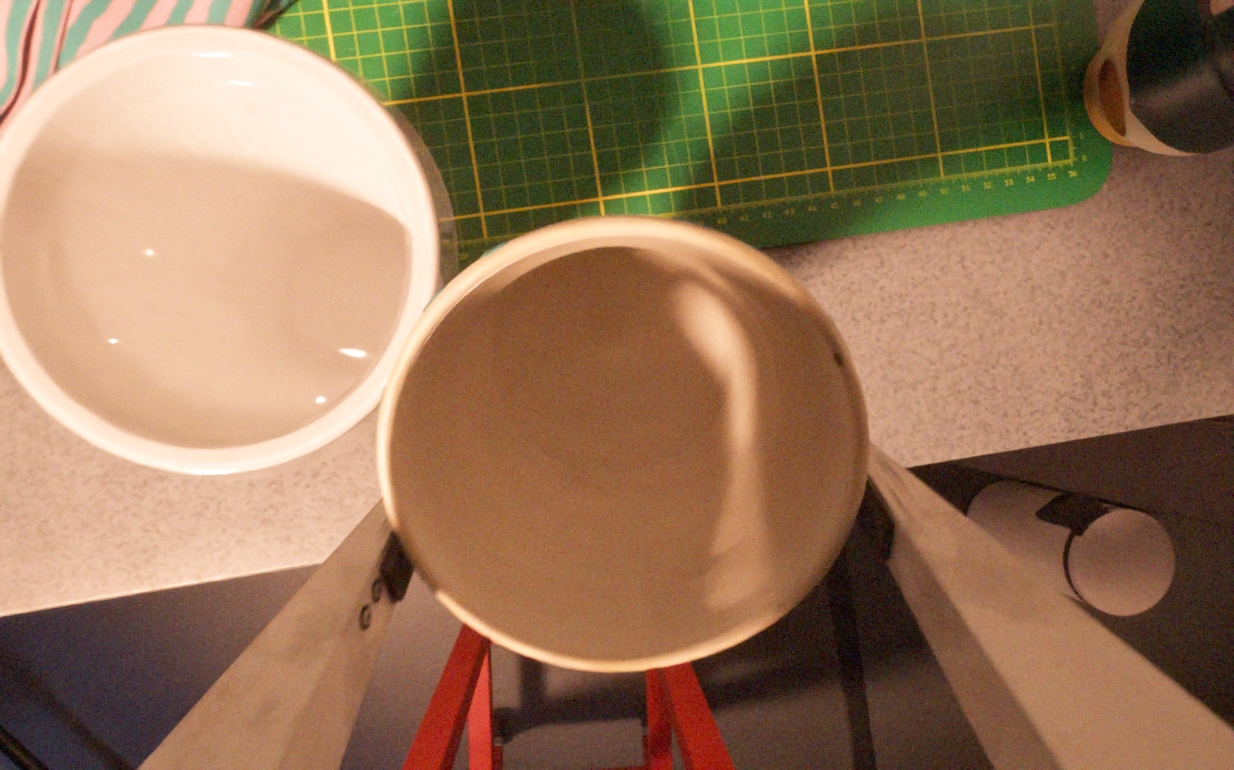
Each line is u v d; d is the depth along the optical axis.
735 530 0.127
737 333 0.155
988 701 0.073
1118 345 0.277
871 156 0.265
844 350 0.093
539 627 0.113
